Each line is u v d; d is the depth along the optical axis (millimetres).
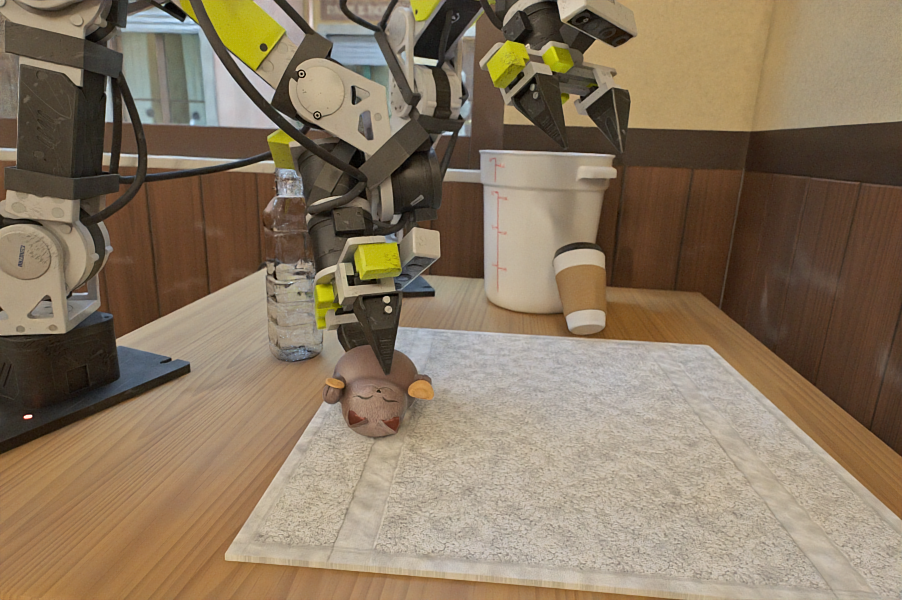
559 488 376
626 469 402
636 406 501
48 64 407
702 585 298
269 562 306
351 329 502
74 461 395
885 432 550
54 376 452
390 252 412
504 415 475
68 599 281
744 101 908
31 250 425
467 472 391
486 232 799
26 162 417
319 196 473
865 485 402
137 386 495
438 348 624
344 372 440
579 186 717
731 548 326
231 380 533
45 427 426
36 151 417
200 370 554
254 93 351
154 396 496
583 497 368
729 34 886
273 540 318
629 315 791
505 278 776
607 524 342
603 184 744
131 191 473
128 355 560
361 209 465
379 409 411
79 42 407
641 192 963
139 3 460
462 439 434
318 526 331
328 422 452
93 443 418
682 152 939
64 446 413
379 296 432
